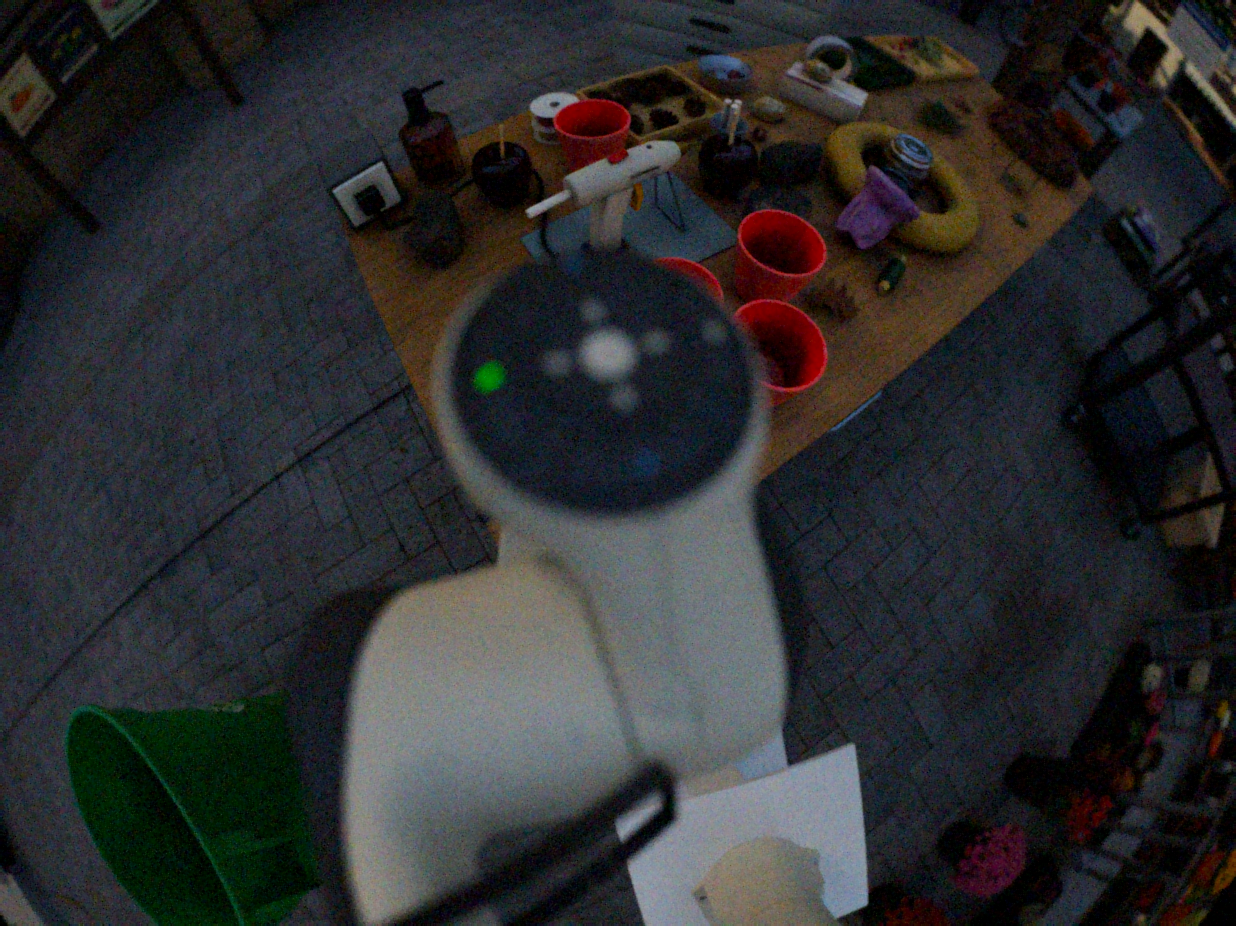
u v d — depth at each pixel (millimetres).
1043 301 1507
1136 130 1682
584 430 91
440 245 572
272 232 1708
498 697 111
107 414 1482
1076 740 935
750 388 101
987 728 1030
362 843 79
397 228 639
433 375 560
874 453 1330
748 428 99
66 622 1166
